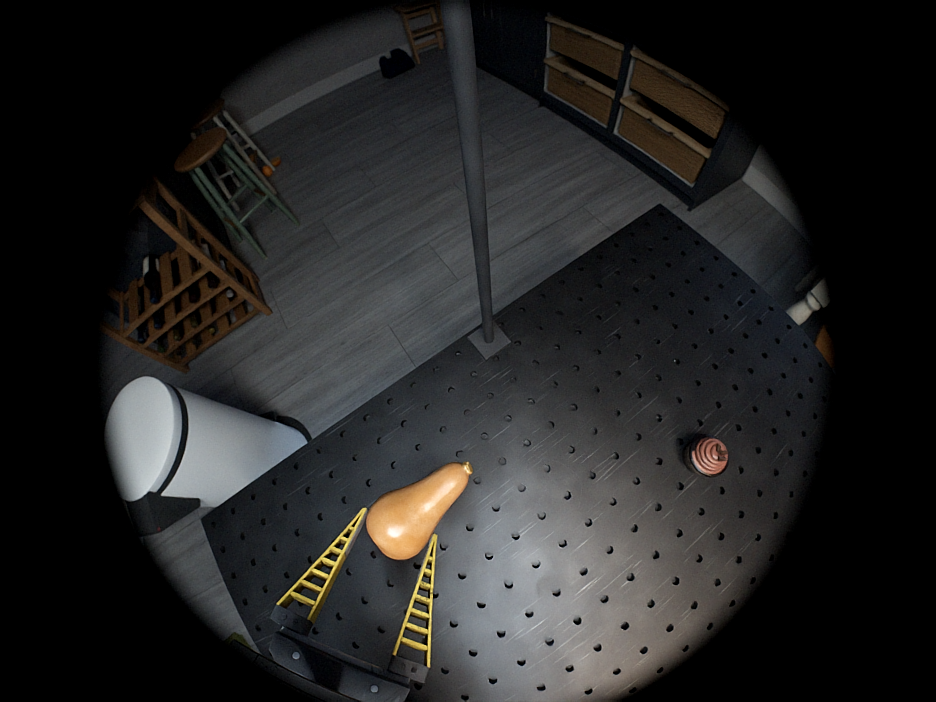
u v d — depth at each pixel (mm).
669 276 612
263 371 1527
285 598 238
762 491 453
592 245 1586
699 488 470
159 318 1296
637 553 449
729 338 552
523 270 1574
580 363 567
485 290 431
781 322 551
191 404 805
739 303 582
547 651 414
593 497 486
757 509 444
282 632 222
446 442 542
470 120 223
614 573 443
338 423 575
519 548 472
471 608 447
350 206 1880
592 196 1708
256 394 1485
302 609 465
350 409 1406
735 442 487
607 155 1823
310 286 1685
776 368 521
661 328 574
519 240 1644
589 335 585
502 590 452
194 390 1536
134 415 719
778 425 486
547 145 1903
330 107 2384
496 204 1753
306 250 1788
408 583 469
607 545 459
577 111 1819
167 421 709
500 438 535
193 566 1210
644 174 1739
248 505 536
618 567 445
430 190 1851
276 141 2294
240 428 963
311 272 1721
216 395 1509
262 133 2384
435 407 567
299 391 1465
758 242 1500
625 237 656
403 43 2477
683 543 445
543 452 519
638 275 620
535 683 398
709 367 538
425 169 1928
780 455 468
